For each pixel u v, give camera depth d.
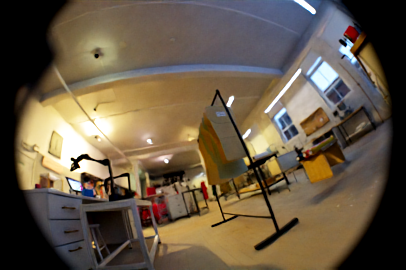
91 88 2.874
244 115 7.971
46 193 0.474
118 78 3.043
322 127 3.746
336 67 2.722
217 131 1.310
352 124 2.630
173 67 3.602
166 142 7.987
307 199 1.180
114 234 1.582
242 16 2.723
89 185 3.990
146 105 4.753
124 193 7.530
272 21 2.932
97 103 3.740
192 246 1.139
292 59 4.275
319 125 3.822
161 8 2.125
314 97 3.840
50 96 2.343
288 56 4.388
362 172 0.771
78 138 4.430
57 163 2.827
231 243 0.962
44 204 0.432
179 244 1.285
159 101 4.810
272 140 6.456
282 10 2.584
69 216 0.607
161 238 1.701
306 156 1.720
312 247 0.422
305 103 4.274
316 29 2.829
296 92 4.559
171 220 3.643
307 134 4.389
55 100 2.497
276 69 4.958
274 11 2.622
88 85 2.770
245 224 1.364
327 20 2.289
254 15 2.724
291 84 4.692
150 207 1.685
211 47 3.456
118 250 0.926
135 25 2.266
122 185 8.592
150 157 8.477
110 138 5.715
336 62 2.662
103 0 1.448
